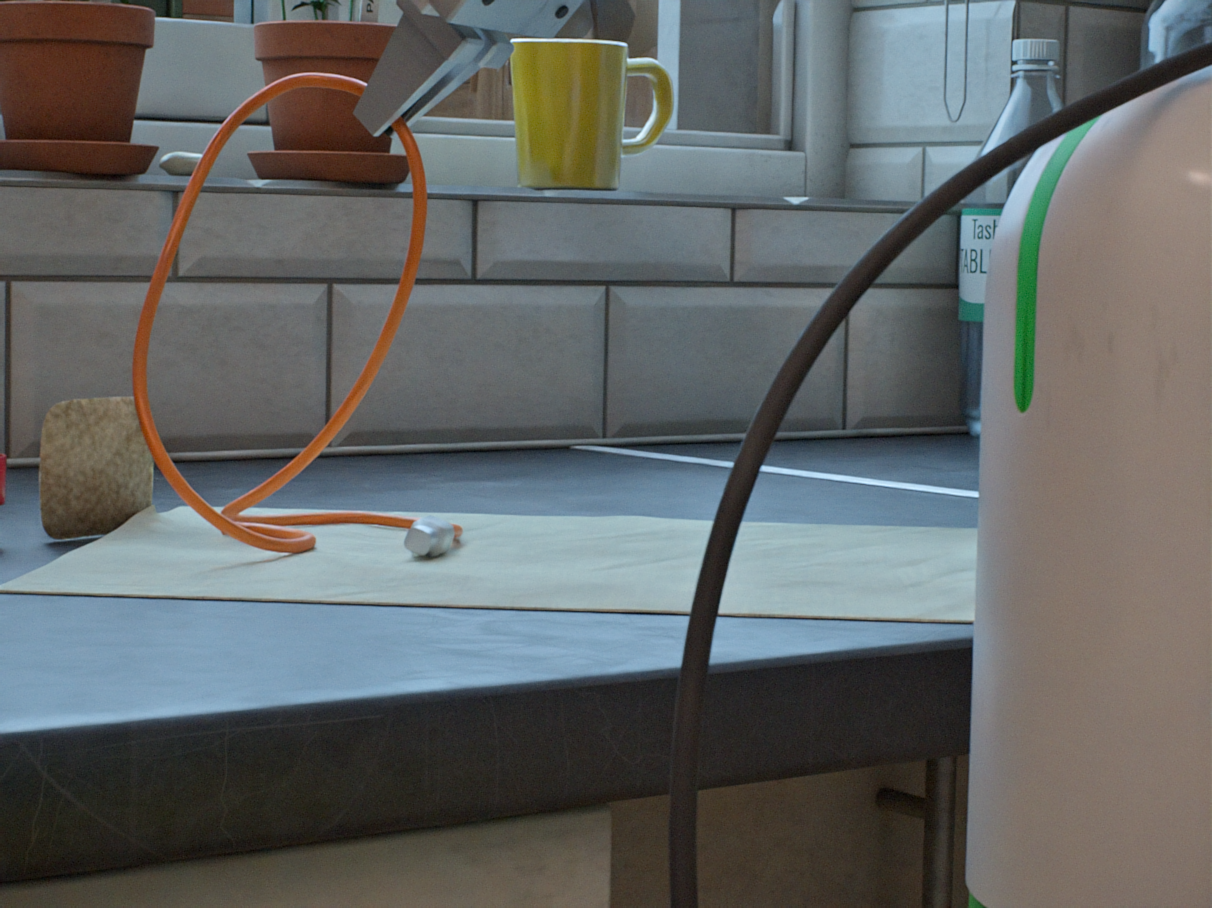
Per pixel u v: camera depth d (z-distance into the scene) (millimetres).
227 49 1734
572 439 1691
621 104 1700
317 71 1571
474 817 789
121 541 1109
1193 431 462
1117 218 473
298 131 1583
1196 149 470
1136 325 469
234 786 738
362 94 1064
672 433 1742
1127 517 471
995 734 506
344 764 759
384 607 949
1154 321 466
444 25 1034
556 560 1086
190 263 1524
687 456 1645
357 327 1592
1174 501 465
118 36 1476
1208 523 462
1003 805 502
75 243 1481
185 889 754
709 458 1633
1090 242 477
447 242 1626
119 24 1475
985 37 1914
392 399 1610
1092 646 478
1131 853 474
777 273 1784
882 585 1029
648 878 1209
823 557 1116
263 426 1559
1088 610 479
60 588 969
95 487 1139
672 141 1955
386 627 900
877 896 1294
